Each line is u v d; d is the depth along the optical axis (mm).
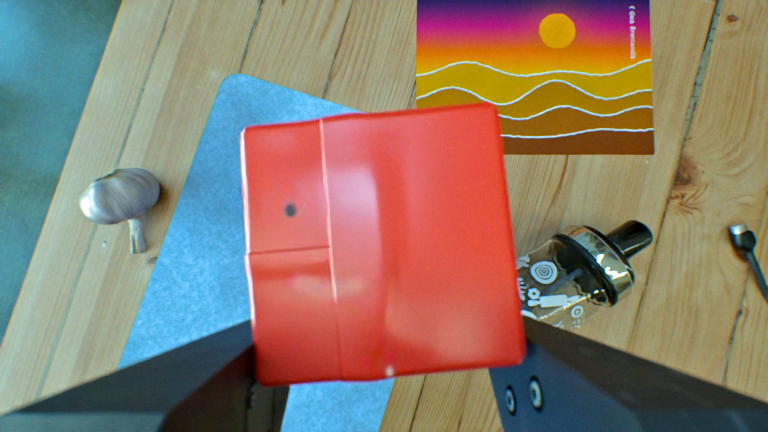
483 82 335
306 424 317
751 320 318
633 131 330
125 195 291
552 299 258
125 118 340
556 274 263
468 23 339
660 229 324
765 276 320
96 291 331
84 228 334
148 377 70
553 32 337
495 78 335
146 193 305
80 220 335
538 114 332
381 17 341
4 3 1269
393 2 342
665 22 336
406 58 338
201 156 333
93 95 342
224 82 337
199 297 325
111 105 341
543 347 88
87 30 1258
